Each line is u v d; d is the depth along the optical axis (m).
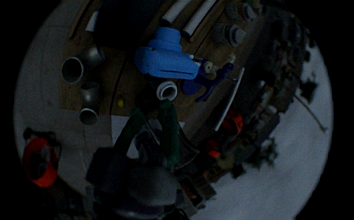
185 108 0.398
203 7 0.134
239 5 0.112
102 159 0.056
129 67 0.199
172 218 0.161
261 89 3.808
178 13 0.136
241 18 0.152
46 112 0.457
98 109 0.152
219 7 0.153
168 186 0.065
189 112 0.429
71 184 1.408
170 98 0.230
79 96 0.167
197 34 0.210
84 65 0.087
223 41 0.215
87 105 0.128
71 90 0.145
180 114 0.408
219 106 2.066
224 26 0.174
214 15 0.174
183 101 0.366
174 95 0.227
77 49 0.103
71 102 0.160
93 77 0.165
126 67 0.196
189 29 0.172
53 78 0.389
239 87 2.199
